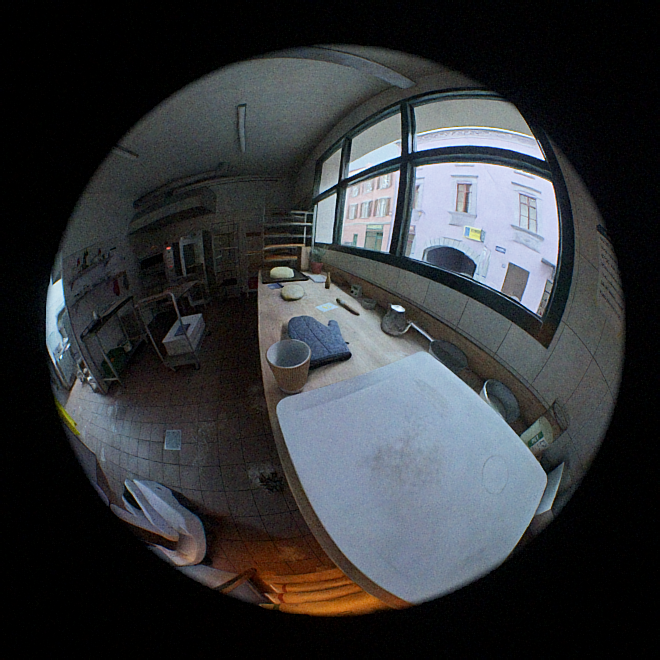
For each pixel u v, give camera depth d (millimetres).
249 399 1210
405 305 765
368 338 619
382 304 926
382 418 230
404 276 766
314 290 1070
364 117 452
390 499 117
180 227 1907
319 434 201
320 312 778
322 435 200
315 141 1140
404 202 624
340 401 256
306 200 1941
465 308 500
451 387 288
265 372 417
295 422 211
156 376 1059
